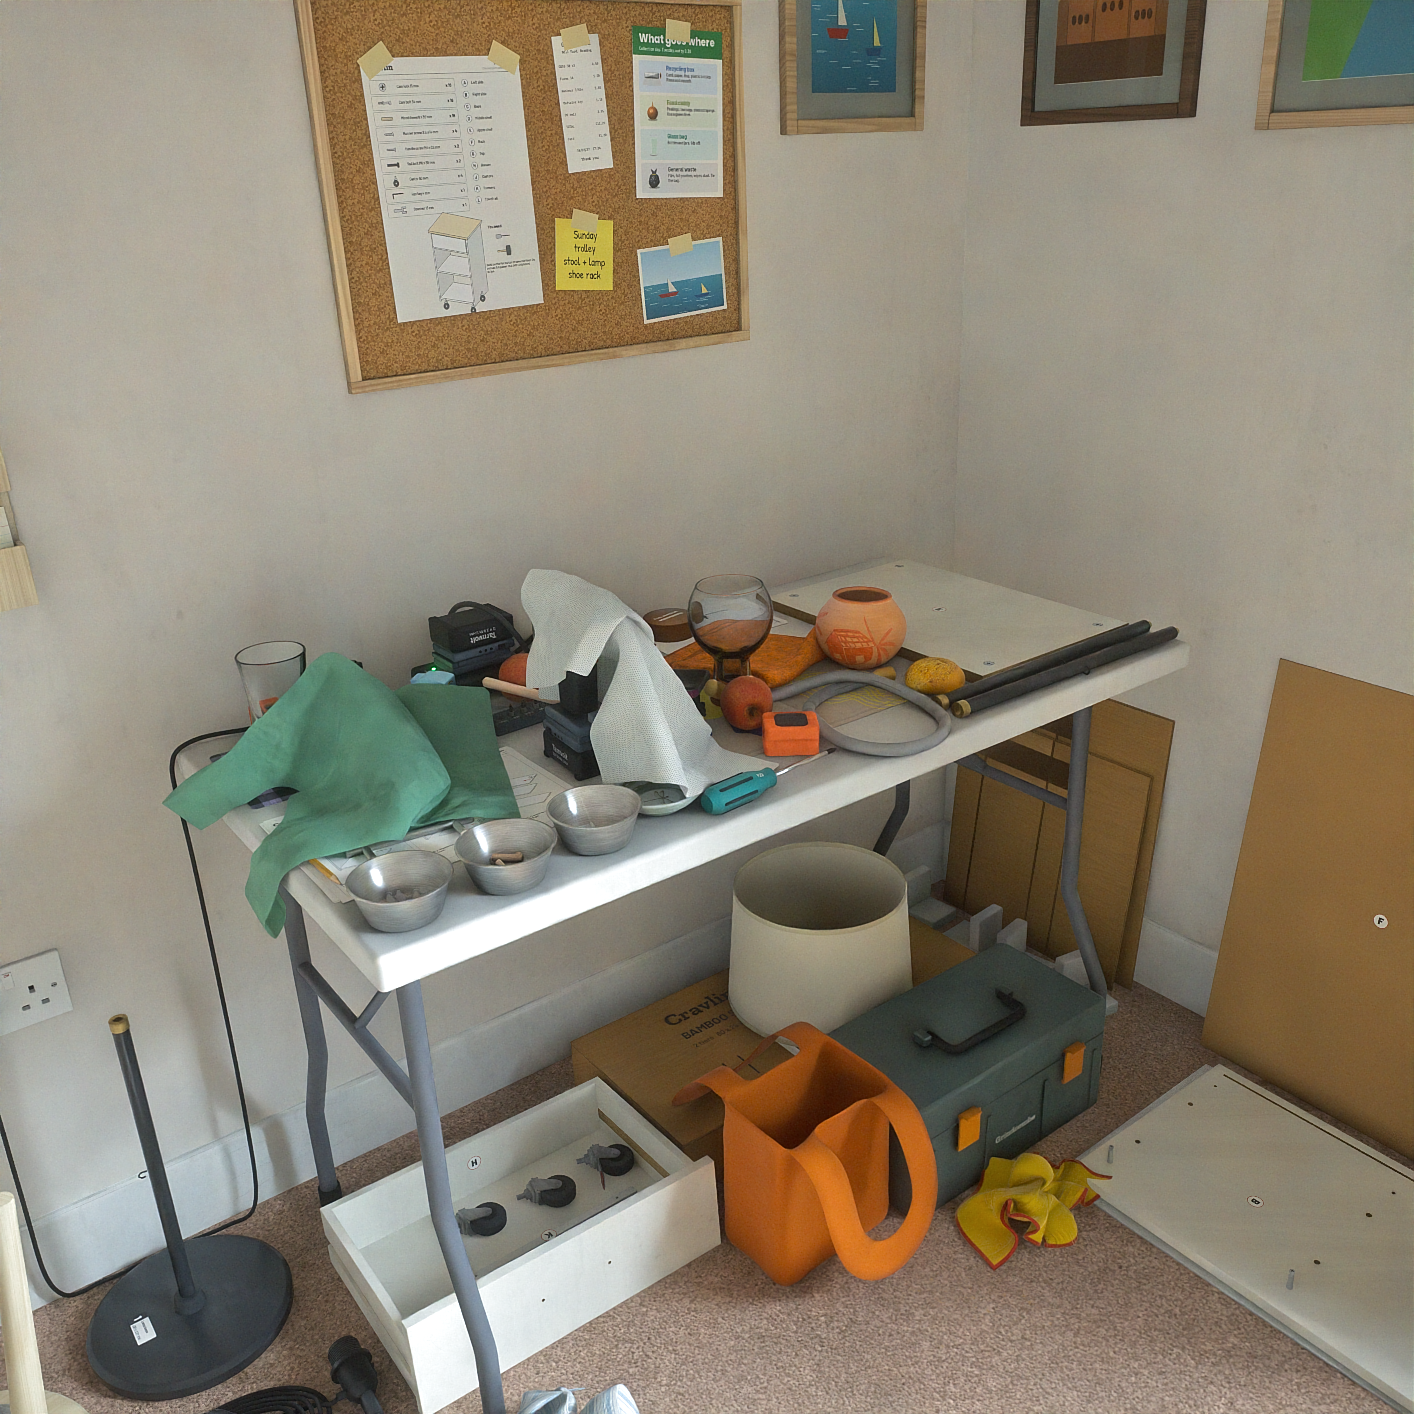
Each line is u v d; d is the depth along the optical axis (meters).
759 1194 1.670
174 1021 1.727
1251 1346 1.588
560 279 1.746
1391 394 1.692
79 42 1.349
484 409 1.743
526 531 1.836
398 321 1.628
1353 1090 1.920
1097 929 2.264
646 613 2.006
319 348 1.588
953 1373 1.569
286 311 1.552
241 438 1.563
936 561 2.370
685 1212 1.713
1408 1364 1.534
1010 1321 1.635
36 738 1.520
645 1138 1.850
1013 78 2.026
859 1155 1.724
